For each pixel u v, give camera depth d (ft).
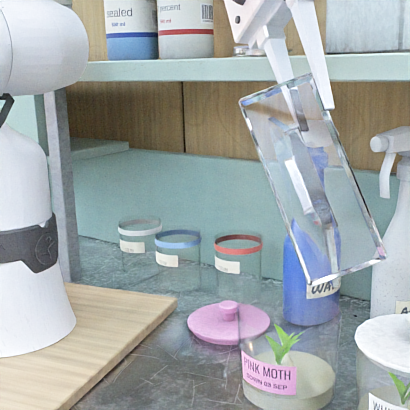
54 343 2.173
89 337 2.214
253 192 2.828
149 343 2.256
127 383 1.980
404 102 2.502
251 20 1.361
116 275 2.985
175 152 3.133
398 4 1.751
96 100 3.625
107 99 3.566
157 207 3.235
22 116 2.773
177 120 3.273
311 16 1.234
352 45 2.024
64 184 2.777
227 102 3.046
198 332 2.258
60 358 2.062
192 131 3.227
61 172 2.753
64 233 2.833
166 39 2.394
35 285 2.119
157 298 2.561
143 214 3.313
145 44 2.537
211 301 2.633
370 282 2.562
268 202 2.789
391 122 2.555
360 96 2.612
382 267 2.092
